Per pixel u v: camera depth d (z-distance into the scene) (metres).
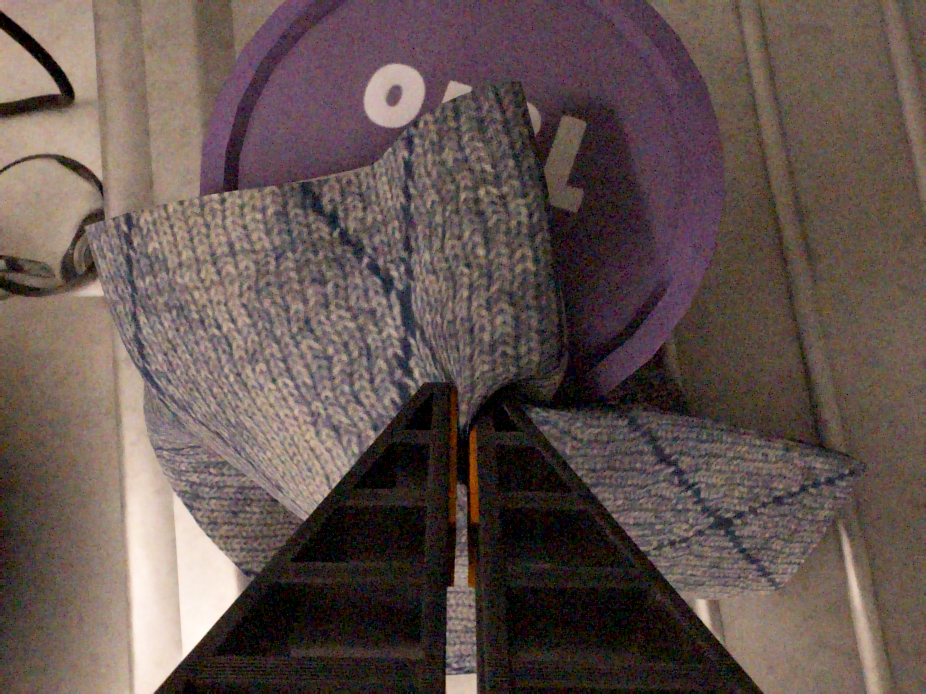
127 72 0.264
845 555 0.233
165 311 0.149
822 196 0.251
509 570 0.090
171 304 0.147
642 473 0.159
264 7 0.273
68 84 0.381
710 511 0.184
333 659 0.079
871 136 0.253
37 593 0.381
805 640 0.232
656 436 0.155
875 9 0.259
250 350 0.141
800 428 0.241
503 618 0.084
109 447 0.390
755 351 0.245
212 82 0.265
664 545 0.183
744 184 0.253
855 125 0.254
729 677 0.079
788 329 0.246
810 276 0.246
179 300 0.146
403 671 0.078
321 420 0.140
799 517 0.204
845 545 0.234
